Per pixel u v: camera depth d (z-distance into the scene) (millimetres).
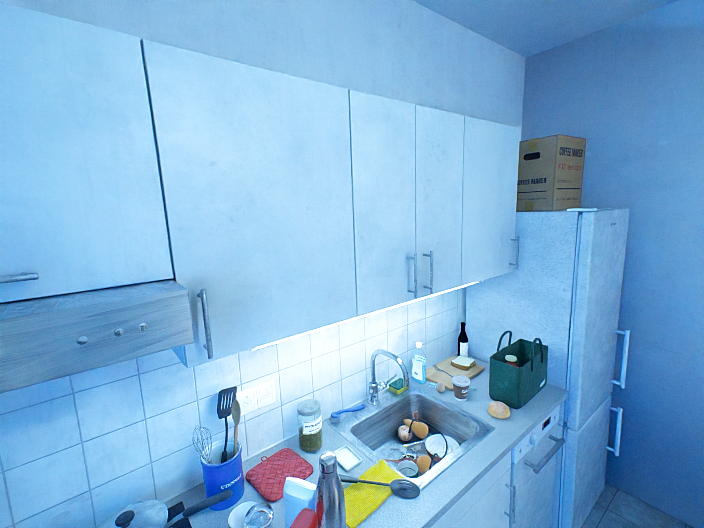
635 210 1935
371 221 1134
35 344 546
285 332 973
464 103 1917
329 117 988
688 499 1944
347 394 1587
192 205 784
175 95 740
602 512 2038
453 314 2063
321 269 1028
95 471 1000
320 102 964
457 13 1708
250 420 1289
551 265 1685
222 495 979
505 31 1910
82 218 665
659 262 1887
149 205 731
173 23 1007
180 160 759
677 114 1762
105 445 1008
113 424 1014
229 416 1235
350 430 1433
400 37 1564
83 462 980
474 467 1214
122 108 686
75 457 967
